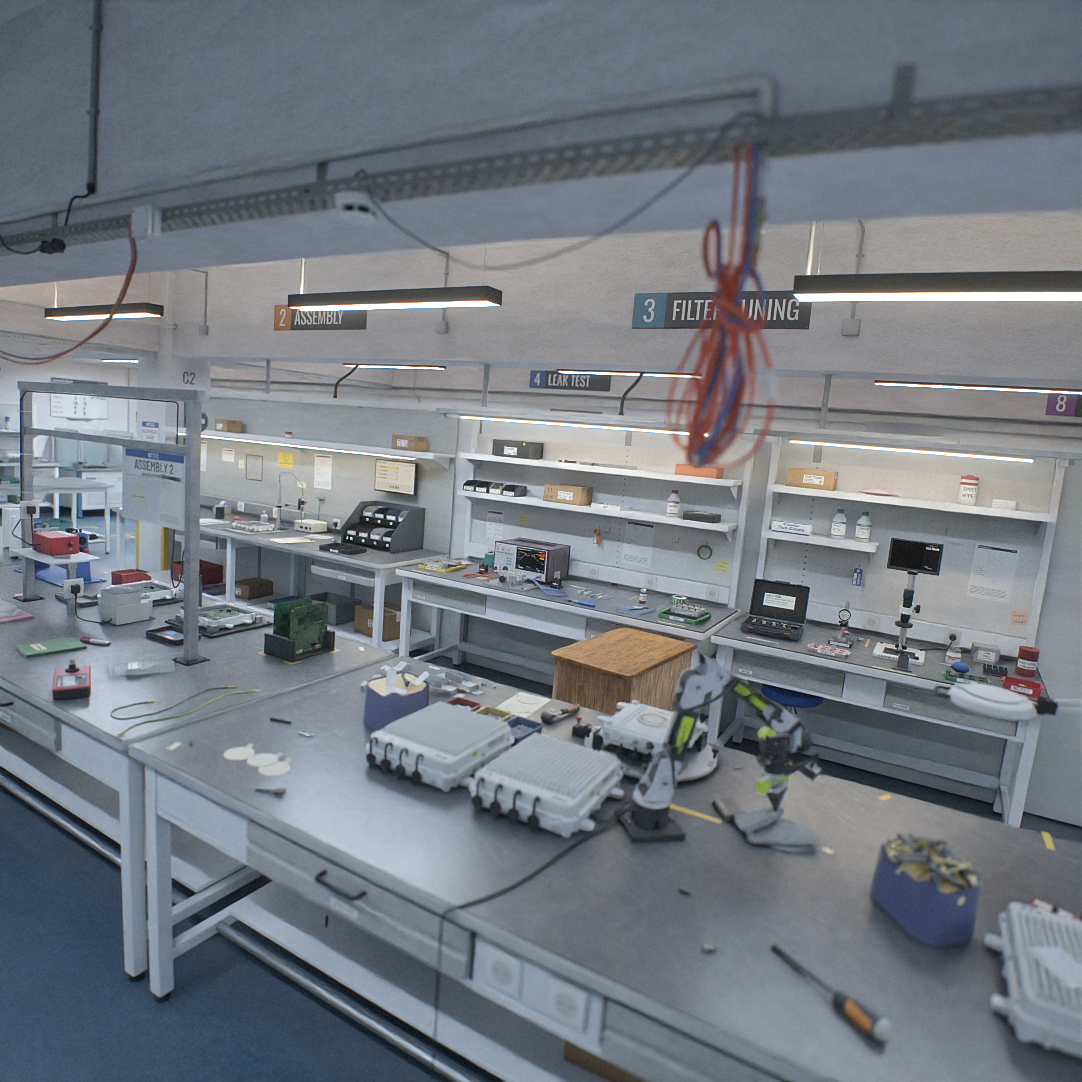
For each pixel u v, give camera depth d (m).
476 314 5.213
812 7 1.129
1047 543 3.644
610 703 3.337
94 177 2.166
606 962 1.346
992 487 3.778
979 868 1.754
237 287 6.489
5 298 5.783
